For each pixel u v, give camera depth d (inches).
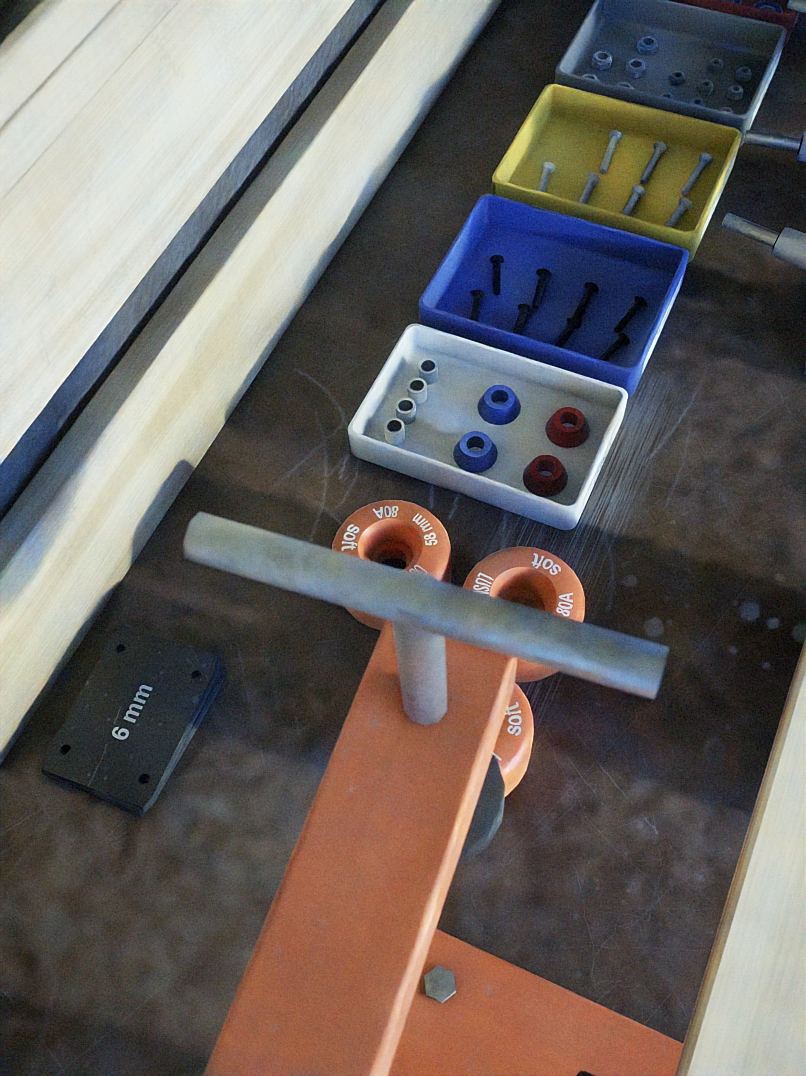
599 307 24.76
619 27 29.92
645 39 29.25
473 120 28.48
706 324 24.55
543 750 19.64
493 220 26.13
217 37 18.08
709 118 26.92
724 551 21.55
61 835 19.27
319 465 23.08
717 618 20.81
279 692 20.47
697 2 29.17
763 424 23.07
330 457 23.18
